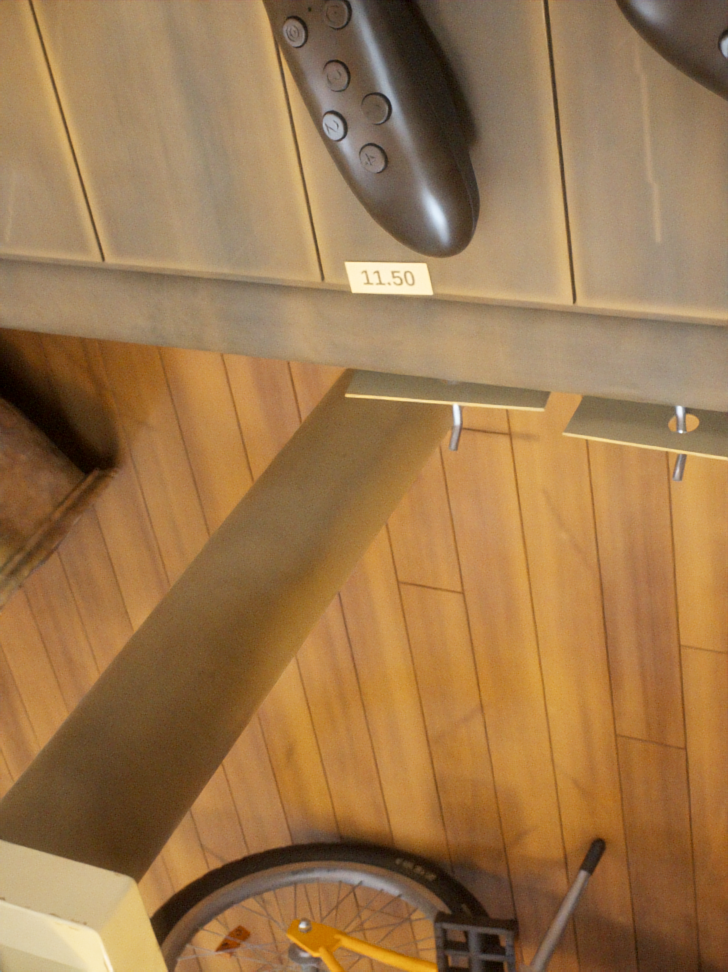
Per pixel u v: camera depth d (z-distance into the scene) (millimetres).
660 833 2102
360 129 532
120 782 764
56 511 1870
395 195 540
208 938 2752
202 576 866
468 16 538
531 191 567
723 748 1961
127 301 682
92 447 2128
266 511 903
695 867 2112
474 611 2004
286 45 535
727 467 1712
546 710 2058
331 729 2267
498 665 2044
